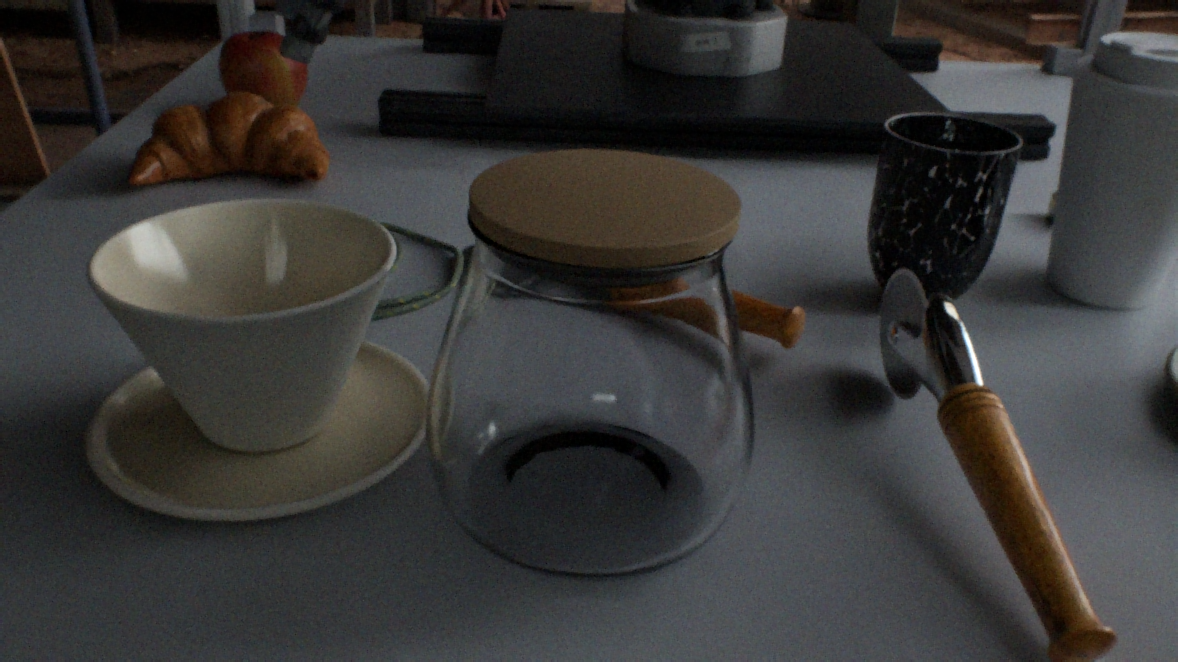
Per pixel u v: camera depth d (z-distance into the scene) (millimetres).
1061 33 4219
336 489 403
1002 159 538
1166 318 599
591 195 361
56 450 437
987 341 564
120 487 398
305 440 441
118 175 724
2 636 345
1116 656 360
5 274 580
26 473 423
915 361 470
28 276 580
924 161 542
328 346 399
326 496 399
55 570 374
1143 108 543
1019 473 389
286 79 834
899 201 560
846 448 466
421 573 381
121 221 653
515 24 1044
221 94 909
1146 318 598
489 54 1083
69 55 3622
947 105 988
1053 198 720
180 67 3594
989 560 402
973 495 439
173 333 370
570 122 829
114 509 405
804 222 706
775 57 920
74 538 389
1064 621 347
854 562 398
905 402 504
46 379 486
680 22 876
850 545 406
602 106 799
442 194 721
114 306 372
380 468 416
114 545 387
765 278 623
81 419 458
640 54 914
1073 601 351
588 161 392
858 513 425
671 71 897
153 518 401
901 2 5079
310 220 464
